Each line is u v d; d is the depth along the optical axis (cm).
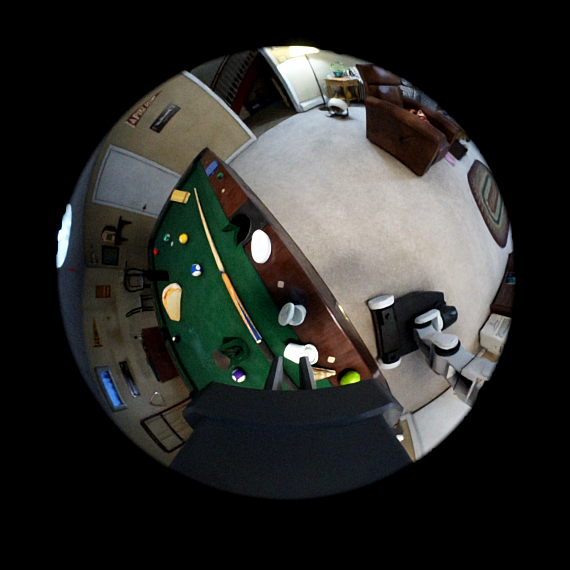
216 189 50.5
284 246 36.0
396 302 74.8
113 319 102.0
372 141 84.1
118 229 103.9
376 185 91.7
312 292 32.6
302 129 122.1
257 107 163.8
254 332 41.0
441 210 63.4
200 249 57.7
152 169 92.0
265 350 39.2
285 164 128.7
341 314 48.4
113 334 88.9
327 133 108.5
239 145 150.2
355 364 27.1
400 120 32.1
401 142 53.9
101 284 96.5
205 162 61.3
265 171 138.9
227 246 49.9
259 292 38.4
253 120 168.6
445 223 62.7
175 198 65.3
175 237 72.8
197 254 58.5
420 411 45.0
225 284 49.4
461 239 53.5
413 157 57.0
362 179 96.7
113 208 75.8
